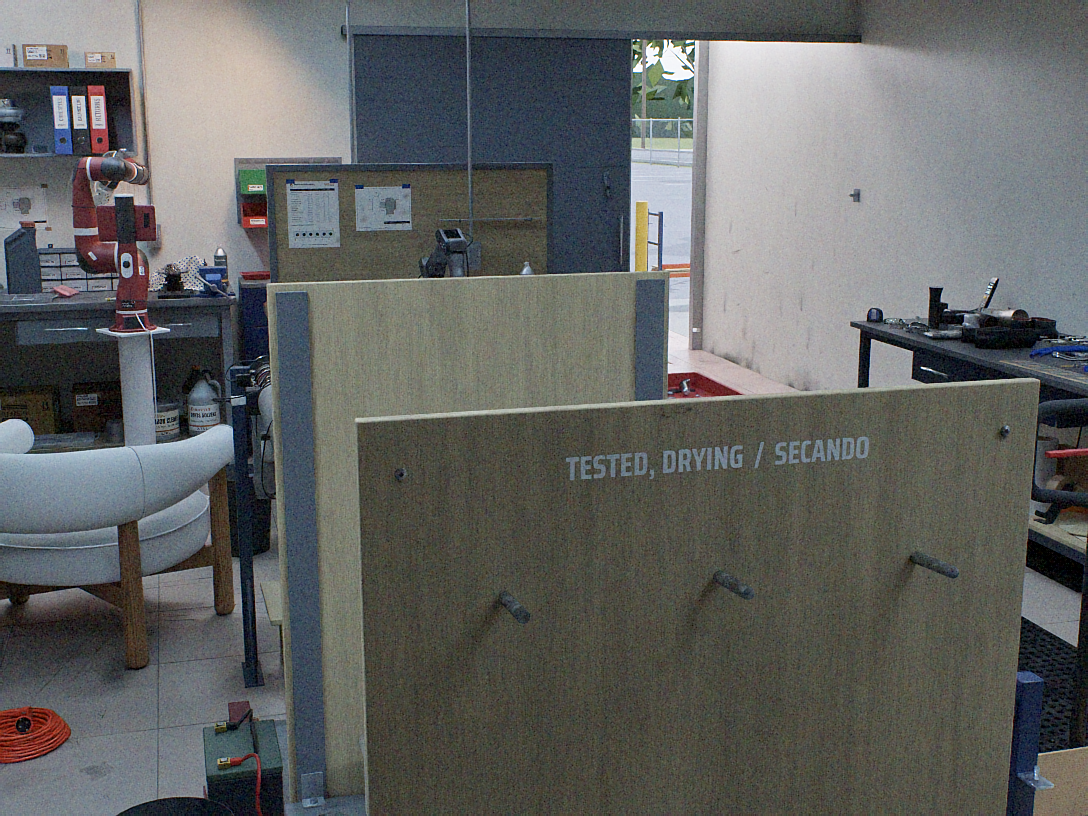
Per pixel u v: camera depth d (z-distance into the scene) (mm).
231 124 6897
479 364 1798
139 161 6810
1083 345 5602
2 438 4608
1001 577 1097
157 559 4332
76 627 4640
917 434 1047
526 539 974
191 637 4549
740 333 9565
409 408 1784
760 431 1008
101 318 6277
